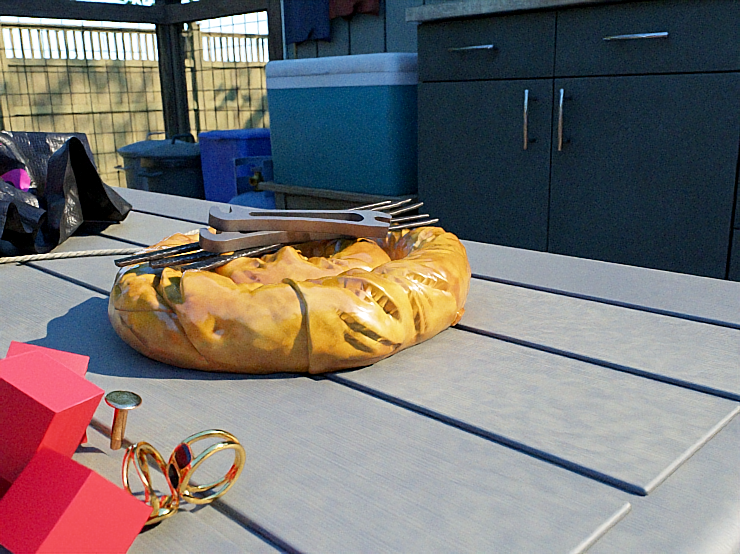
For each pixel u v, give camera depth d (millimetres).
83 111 8177
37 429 175
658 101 1531
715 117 1458
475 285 431
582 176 1687
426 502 205
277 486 215
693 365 300
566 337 337
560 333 343
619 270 458
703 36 1443
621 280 434
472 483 214
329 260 338
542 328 351
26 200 574
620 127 1600
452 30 1861
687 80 1481
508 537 188
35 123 7845
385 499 207
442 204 1997
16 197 570
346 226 355
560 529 191
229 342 292
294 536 190
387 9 2782
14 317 388
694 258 1542
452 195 1967
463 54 1852
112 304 329
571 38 1639
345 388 291
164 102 3985
